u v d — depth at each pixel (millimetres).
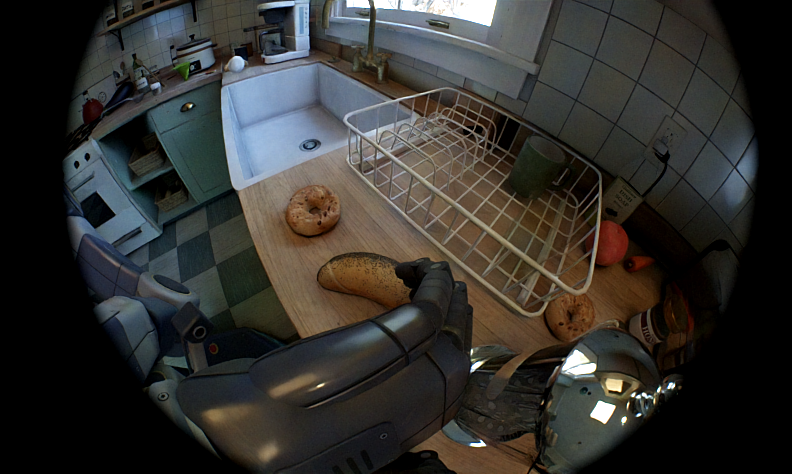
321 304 210
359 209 328
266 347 526
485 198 383
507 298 219
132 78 604
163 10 565
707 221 180
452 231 297
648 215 312
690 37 131
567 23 332
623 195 279
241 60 777
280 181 343
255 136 808
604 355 53
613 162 371
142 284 96
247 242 1067
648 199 316
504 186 416
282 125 896
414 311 63
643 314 159
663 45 190
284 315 819
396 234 303
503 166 468
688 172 219
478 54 525
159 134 673
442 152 445
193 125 831
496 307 231
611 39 276
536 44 401
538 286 254
